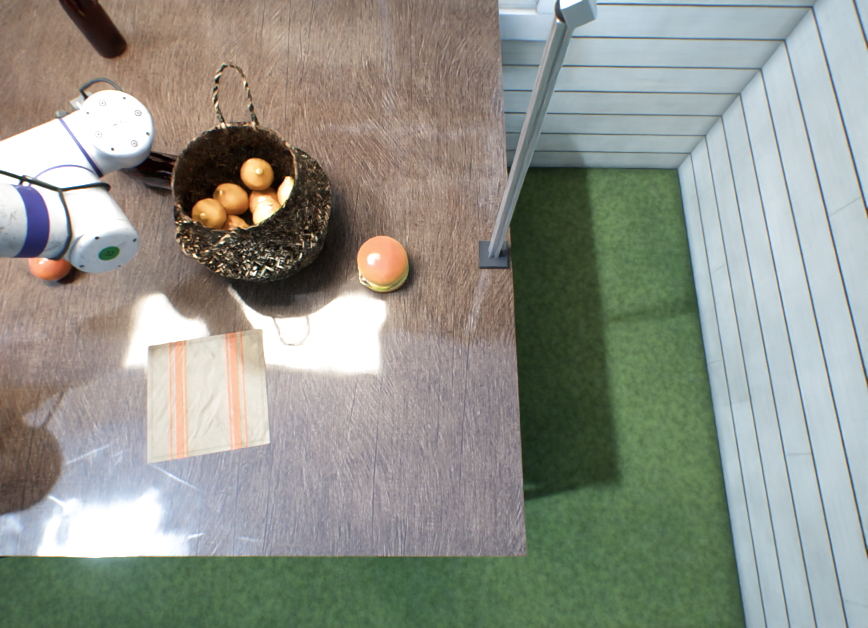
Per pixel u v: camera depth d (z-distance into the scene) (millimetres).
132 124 777
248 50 1219
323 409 966
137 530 901
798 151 1414
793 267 1426
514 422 961
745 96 1657
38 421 957
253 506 914
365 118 1162
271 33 1234
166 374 984
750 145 1627
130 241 760
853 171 1228
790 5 1368
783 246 1467
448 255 1062
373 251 974
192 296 1033
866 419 1180
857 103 1220
